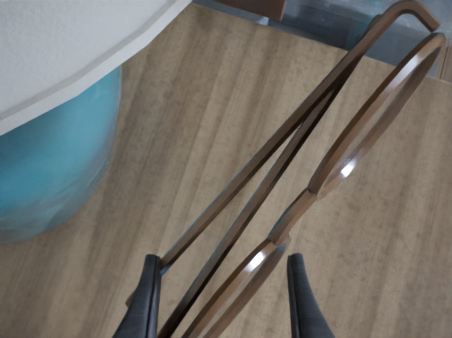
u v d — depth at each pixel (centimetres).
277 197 44.6
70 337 41.4
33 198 35.6
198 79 46.7
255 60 47.3
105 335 41.5
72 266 42.6
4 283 42.1
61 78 16.8
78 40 16.3
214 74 46.9
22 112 16.8
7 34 14.8
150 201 44.1
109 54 17.2
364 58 47.9
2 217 36.1
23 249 42.7
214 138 45.5
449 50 140.7
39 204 36.7
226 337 41.9
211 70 46.9
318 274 43.3
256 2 57.3
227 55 47.3
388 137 46.3
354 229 44.3
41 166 34.2
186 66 46.9
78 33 16.1
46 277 42.3
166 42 47.3
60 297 42.0
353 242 44.1
